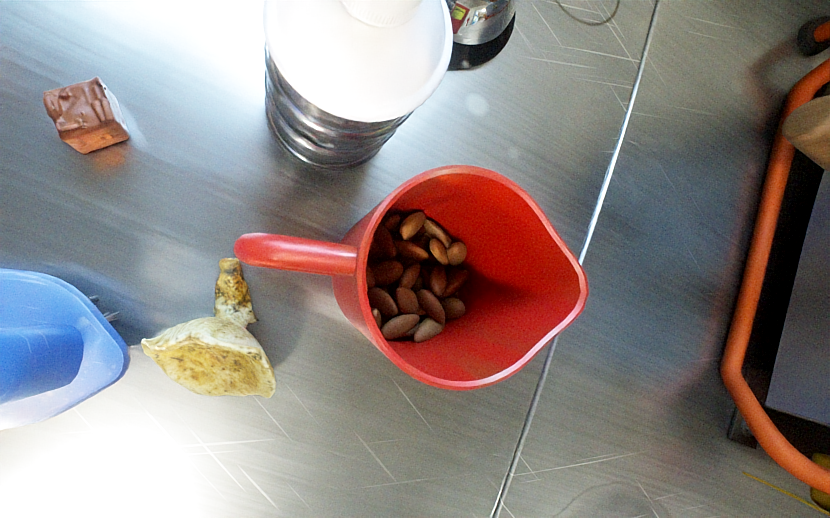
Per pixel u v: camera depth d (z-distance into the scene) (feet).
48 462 0.685
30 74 0.703
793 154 1.143
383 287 0.771
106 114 0.648
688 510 1.041
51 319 0.596
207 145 0.778
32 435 0.680
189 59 0.775
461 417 0.886
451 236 0.826
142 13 0.755
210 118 0.781
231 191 0.785
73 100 0.641
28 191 0.694
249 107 0.801
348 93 0.515
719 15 1.154
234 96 0.794
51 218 0.702
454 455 0.878
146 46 0.755
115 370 0.618
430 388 0.870
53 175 0.705
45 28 0.713
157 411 0.734
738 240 1.128
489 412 0.903
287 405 0.794
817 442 1.167
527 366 0.933
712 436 1.073
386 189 0.865
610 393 0.988
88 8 0.731
